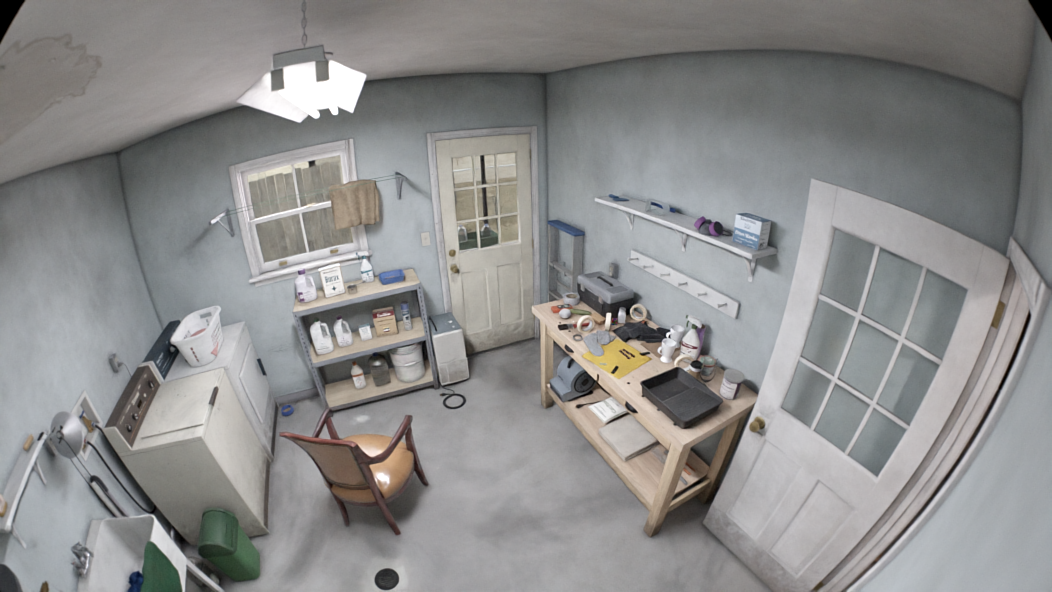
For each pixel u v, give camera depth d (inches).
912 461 34.71
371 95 97.47
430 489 95.23
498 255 138.24
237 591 60.32
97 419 49.42
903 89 30.34
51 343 36.72
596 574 73.00
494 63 90.79
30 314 29.97
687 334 81.14
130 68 21.78
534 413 121.32
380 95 98.60
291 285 110.40
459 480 98.15
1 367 19.11
